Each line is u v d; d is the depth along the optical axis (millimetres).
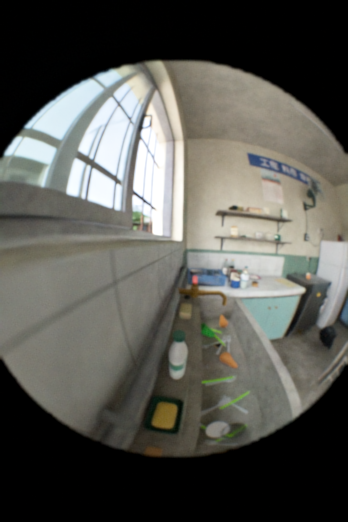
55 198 87
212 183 1233
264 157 993
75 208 124
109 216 205
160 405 136
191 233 1389
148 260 195
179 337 233
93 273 78
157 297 255
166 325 221
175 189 773
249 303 924
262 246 1252
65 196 102
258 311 919
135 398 68
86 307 68
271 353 277
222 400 220
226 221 1290
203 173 1227
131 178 259
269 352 286
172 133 598
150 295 210
